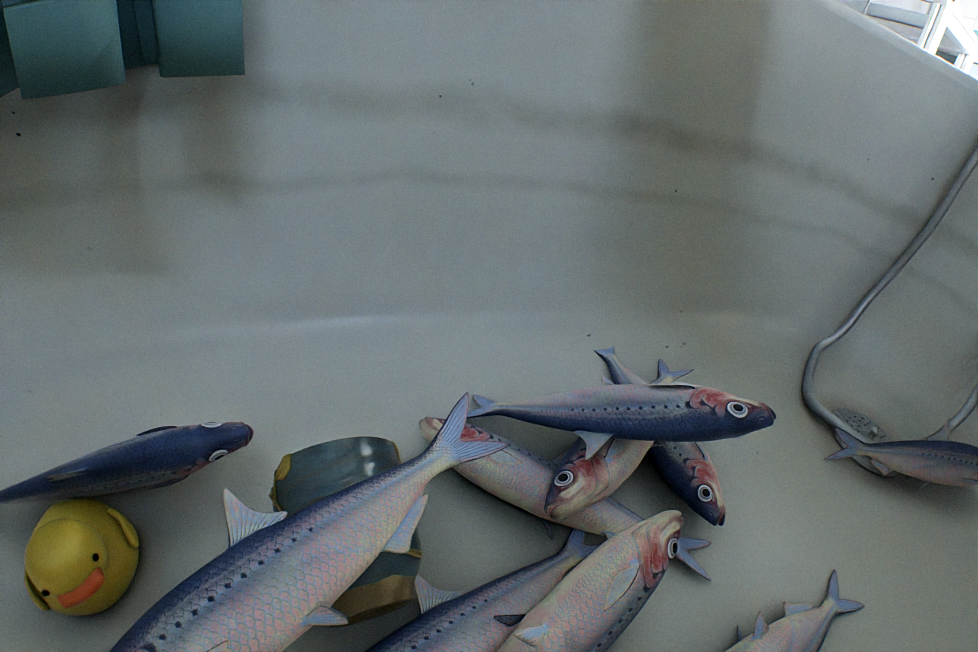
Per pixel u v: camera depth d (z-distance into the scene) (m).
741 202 0.505
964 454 0.345
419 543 0.232
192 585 0.151
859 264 0.540
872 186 0.492
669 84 0.406
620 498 0.335
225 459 0.295
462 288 0.459
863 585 0.288
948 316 0.476
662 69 0.395
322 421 0.342
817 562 0.304
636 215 0.484
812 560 0.305
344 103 0.336
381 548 0.190
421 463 0.219
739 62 0.404
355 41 0.310
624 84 0.396
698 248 0.526
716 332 0.542
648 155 0.448
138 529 0.237
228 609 0.146
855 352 0.548
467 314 0.464
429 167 0.390
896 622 0.260
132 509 0.246
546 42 0.354
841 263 0.545
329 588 0.167
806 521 0.336
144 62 0.252
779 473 0.377
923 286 0.501
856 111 0.444
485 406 0.370
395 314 0.440
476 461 0.302
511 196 0.431
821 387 0.496
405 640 0.207
